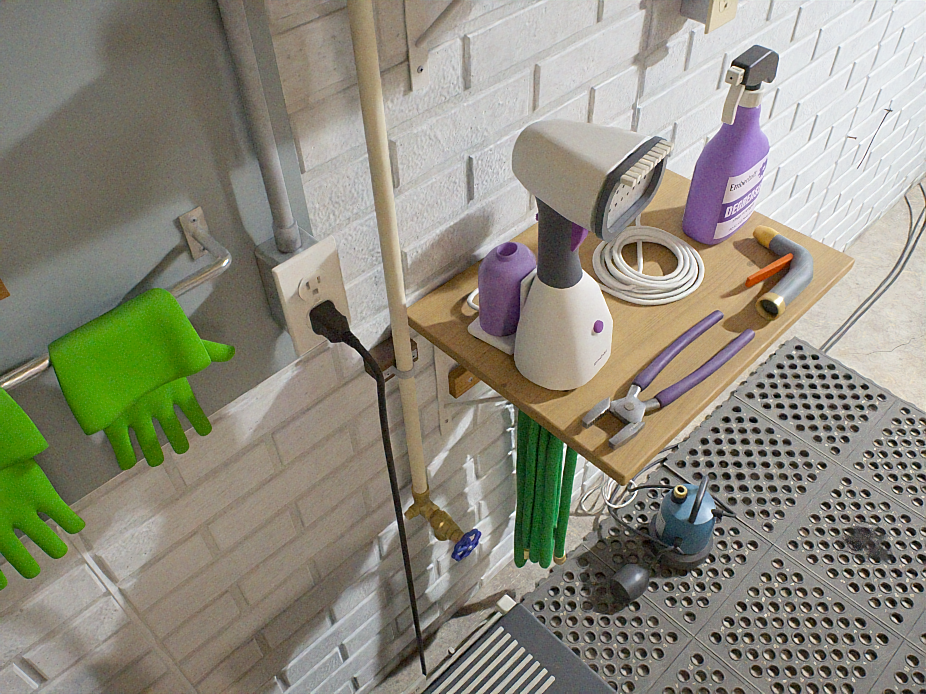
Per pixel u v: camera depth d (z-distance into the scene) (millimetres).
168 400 715
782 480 1914
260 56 655
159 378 661
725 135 991
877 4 1615
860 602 1703
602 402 879
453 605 1691
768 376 2161
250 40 607
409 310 1008
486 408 1321
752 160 1001
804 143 1735
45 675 897
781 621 1685
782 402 2075
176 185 662
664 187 1172
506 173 1019
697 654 1639
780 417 2064
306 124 754
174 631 1033
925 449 1969
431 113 872
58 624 868
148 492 861
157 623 993
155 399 701
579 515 1882
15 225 585
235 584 1078
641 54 1101
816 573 1750
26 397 666
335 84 759
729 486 1914
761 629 1669
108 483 819
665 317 986
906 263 2451
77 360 596
